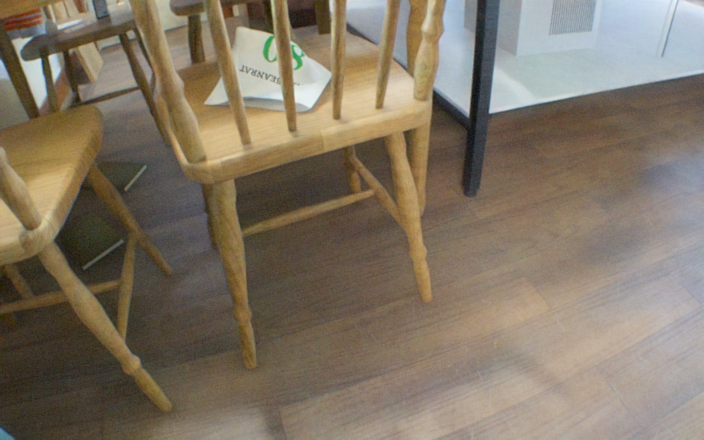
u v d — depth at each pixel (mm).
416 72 616
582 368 789
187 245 1119
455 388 790
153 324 936
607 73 1232
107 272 1062
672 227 1049
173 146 613
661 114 1498
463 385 793
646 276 938
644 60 1320
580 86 1162
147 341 903
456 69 1260
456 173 1271
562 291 932
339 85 570
